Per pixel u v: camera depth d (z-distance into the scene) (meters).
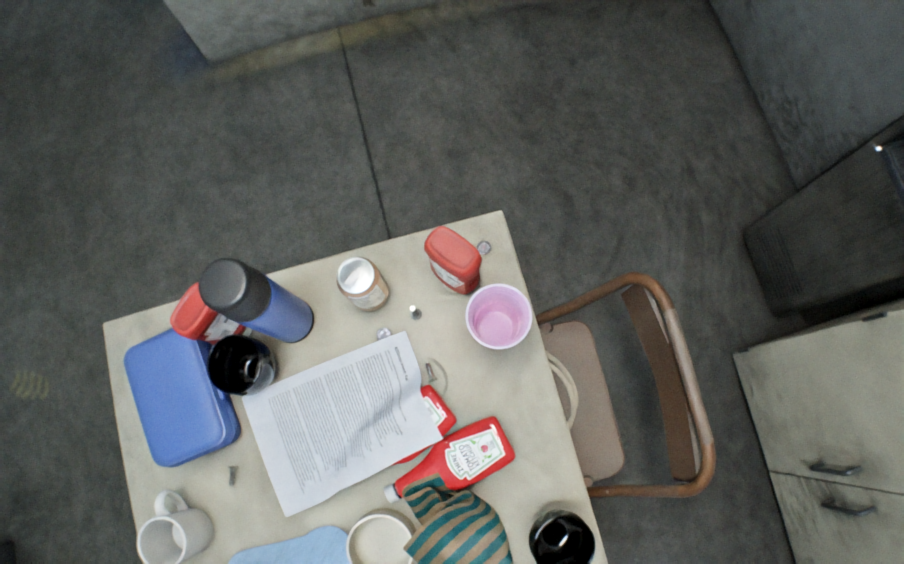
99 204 1.701
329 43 1.814
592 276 1.649
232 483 0.812
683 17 1.838
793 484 1.355
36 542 1.489
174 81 1.791
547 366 0.857
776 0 1.520
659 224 1.682
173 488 0.819
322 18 1.761
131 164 1.729
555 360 1.133
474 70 1.789
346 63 1.797
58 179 1.721
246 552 0.797
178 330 0.701
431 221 1.683
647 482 1.530
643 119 1.754
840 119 1.424
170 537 0.789
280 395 0.847
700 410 0.795
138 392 0.775
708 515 1.510
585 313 1.627
